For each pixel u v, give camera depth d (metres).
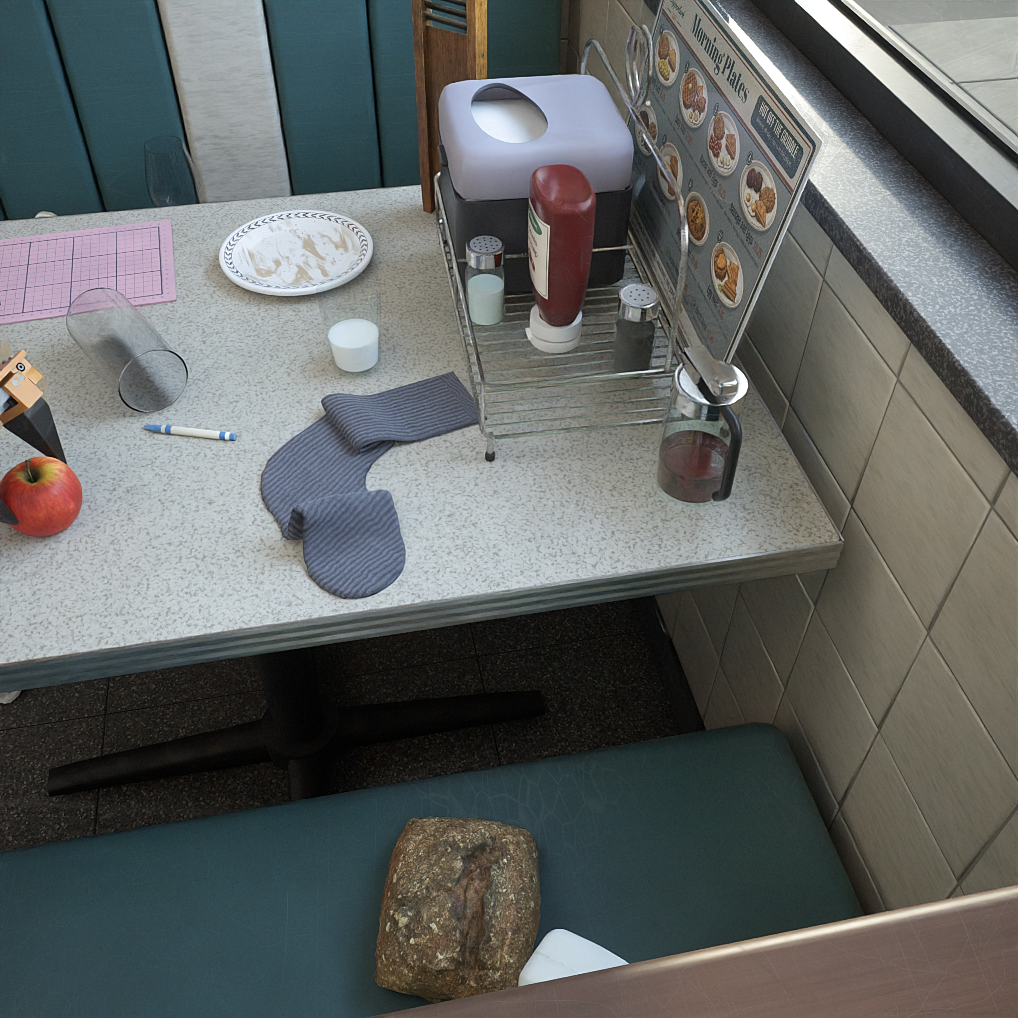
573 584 0.867
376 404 1.015
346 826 1.019
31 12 1.477
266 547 0.890
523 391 1.044
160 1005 0.899
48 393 1.033
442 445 0.985
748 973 0.352
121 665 0.825
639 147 1.142
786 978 0.351
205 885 0.975
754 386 1.054
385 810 1.031
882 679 0.958
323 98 1.639
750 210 0.884
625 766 1.069
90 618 0.834
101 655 0.812
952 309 0.796
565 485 0.948
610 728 1.633
